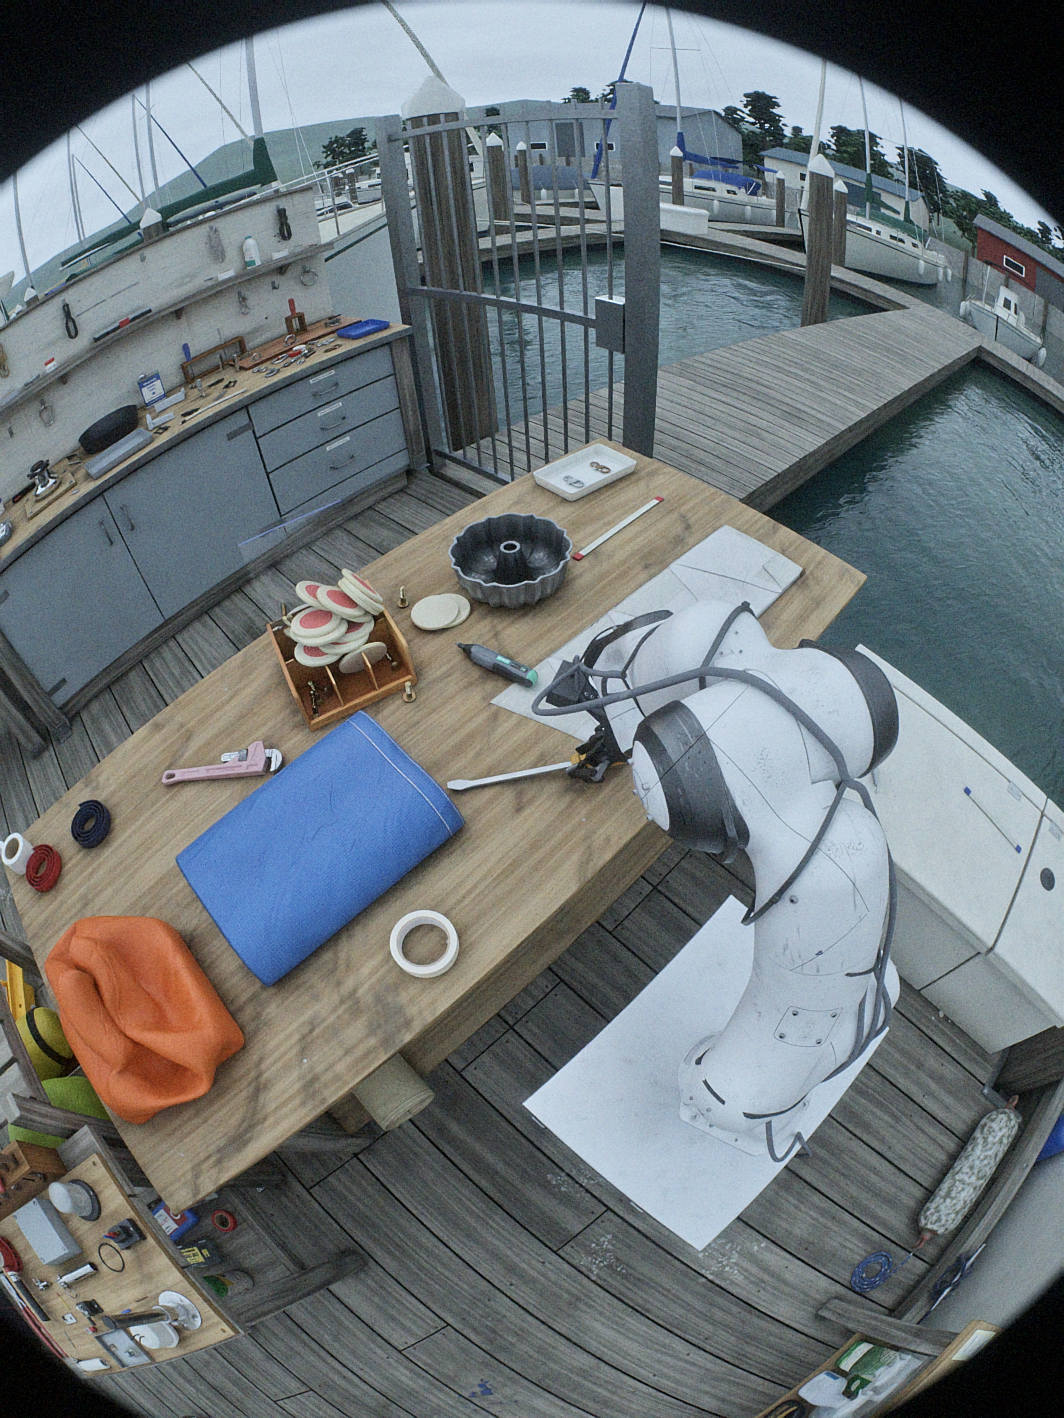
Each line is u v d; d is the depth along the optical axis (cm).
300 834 99.6
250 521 248.4
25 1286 41.8
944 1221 95.8
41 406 181.0
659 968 168.2
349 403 244.4
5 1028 72.9
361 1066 86.6
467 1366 100.8
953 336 592.5
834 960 40.3
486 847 106.4
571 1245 124.7
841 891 37.6
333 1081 85.2
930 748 148.7
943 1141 123.0
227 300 215.3
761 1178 72.6
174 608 245.3
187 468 209.7
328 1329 107.3
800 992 43.4
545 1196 133.9
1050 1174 100.0
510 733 119.0
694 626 49.4
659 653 52.6
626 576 141.5
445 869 104.6
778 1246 126.0
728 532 148.6
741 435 327.5
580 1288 116.5
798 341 449.5
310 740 121.1
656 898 180.0
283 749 120.4
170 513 216.6
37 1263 48.7
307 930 93.7
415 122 164.9
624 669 62.7
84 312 164.8
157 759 121.3
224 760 117.5
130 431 203.8
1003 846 129.6
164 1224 98.2
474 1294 116.7
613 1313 110.4
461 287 208.9
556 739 117.6
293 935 92.7
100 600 213.9
